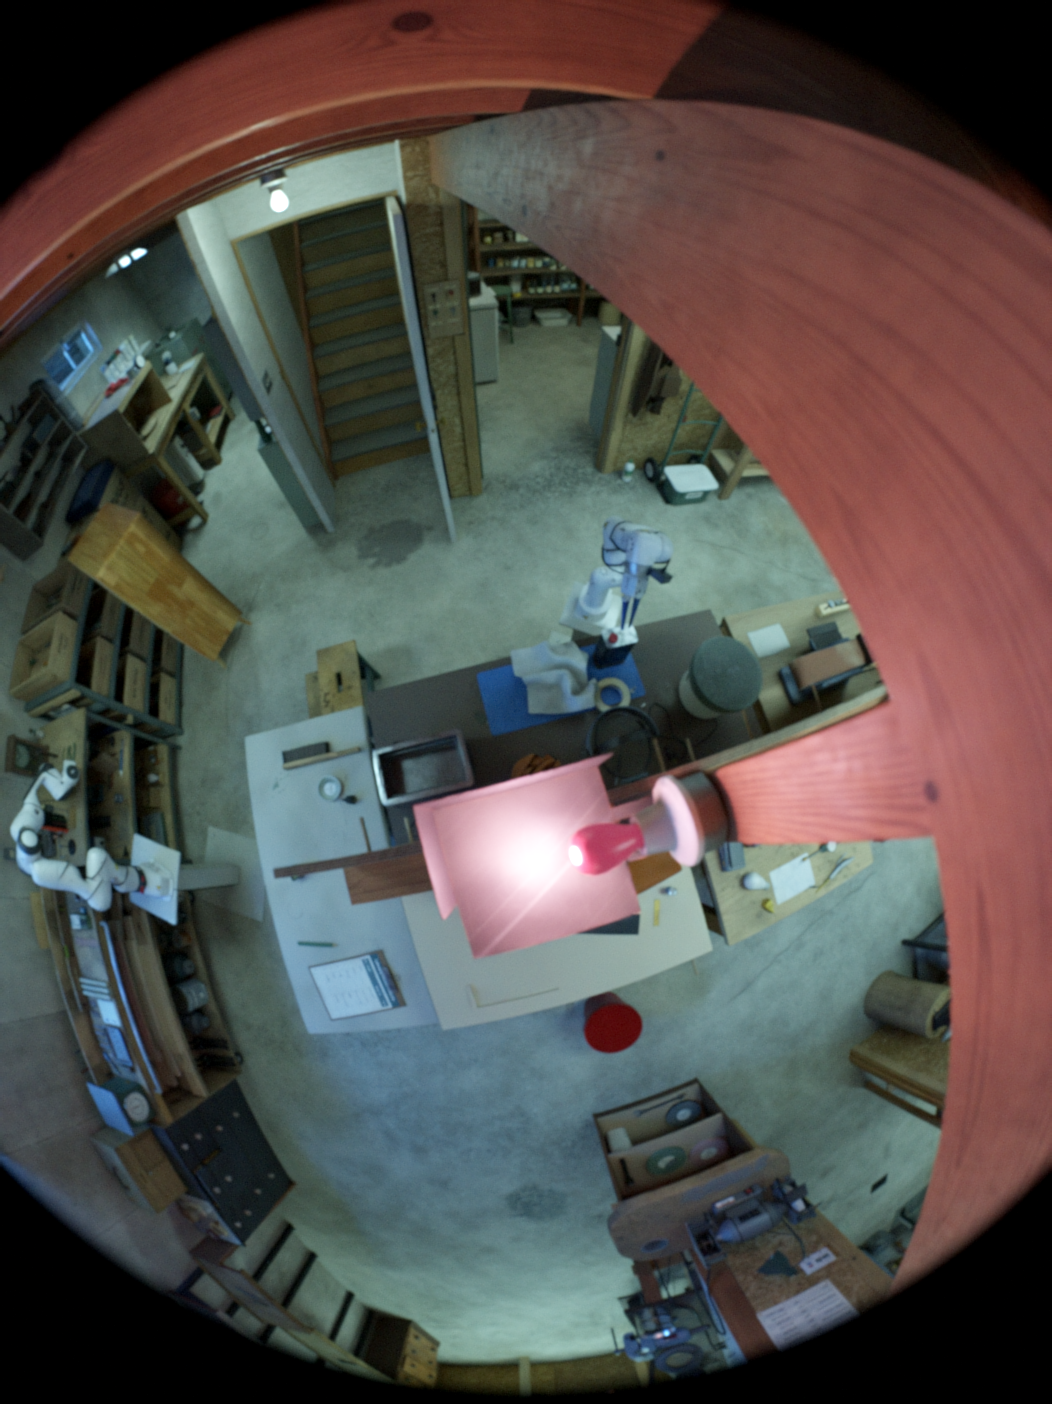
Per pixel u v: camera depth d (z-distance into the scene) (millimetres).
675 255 206
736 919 1182
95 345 1483
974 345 67
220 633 2175
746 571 2672
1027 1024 61
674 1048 1697
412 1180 1314
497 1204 1263
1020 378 55
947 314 70
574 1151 1448
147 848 1342
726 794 427
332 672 1890
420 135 585
